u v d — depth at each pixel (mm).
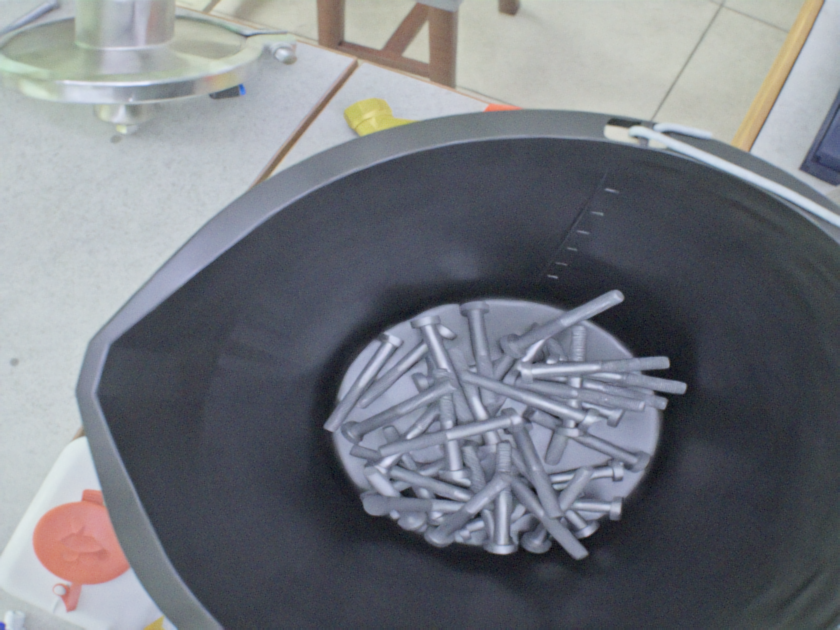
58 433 532
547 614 383
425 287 490
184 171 566
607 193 340
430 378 500
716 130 1367
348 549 418
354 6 1412
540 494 468
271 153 569
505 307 532
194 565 276
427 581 424
